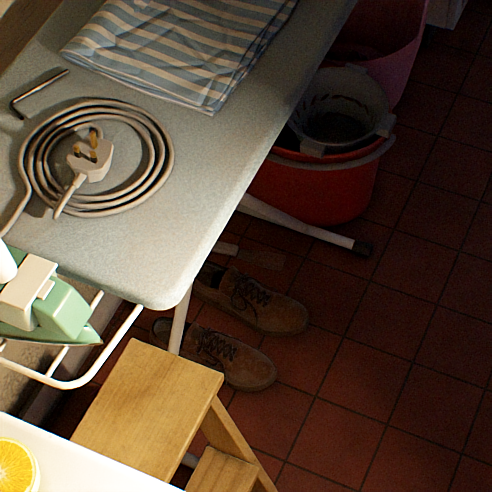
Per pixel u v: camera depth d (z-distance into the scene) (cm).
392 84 236.0
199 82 131.2
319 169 206.5
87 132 127.8
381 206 231.0
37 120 129.3
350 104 220.0
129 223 119.0
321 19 138.5
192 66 133.1
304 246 225.1
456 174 235.7
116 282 114.3
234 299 210.1
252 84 131.7
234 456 172.5
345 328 212.3
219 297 212.8
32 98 131.6
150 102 130.4
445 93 251.1
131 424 152.4
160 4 140.7
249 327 213.3
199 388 155.5
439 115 246.8
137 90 131.6
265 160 213.9
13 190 122.6
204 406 153.7
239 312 212.3
